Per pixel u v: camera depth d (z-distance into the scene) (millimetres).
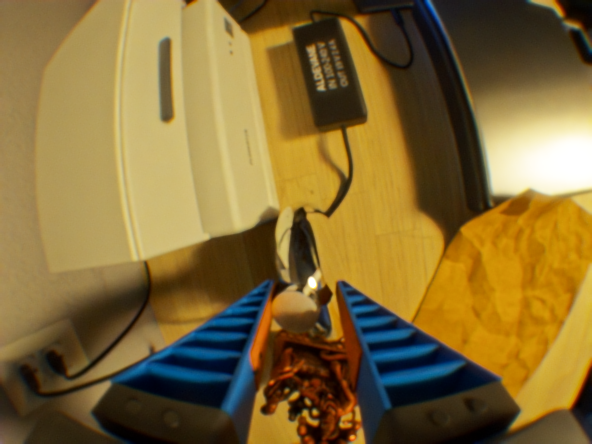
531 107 117
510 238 173
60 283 181
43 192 121
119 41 82
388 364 68
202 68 138
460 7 116
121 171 91
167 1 107
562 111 106
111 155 90
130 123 92
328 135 207
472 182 158
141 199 98
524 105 119
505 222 166
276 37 202
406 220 201
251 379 71
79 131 97
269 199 206
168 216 114
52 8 116
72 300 192
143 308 229
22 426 74
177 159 125
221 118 142
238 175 155
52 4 113
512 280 177
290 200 225
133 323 205
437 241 196
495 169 135
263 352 90
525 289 174
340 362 216
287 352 222
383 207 204
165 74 107
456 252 190
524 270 172
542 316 169
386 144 195
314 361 215
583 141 102
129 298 275
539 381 173
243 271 249
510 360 184
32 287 146
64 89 101
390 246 207
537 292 169
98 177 95
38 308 148
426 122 183
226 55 153
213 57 137
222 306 263
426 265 201
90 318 210
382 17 172
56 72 105
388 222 205
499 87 123
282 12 195
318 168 214
